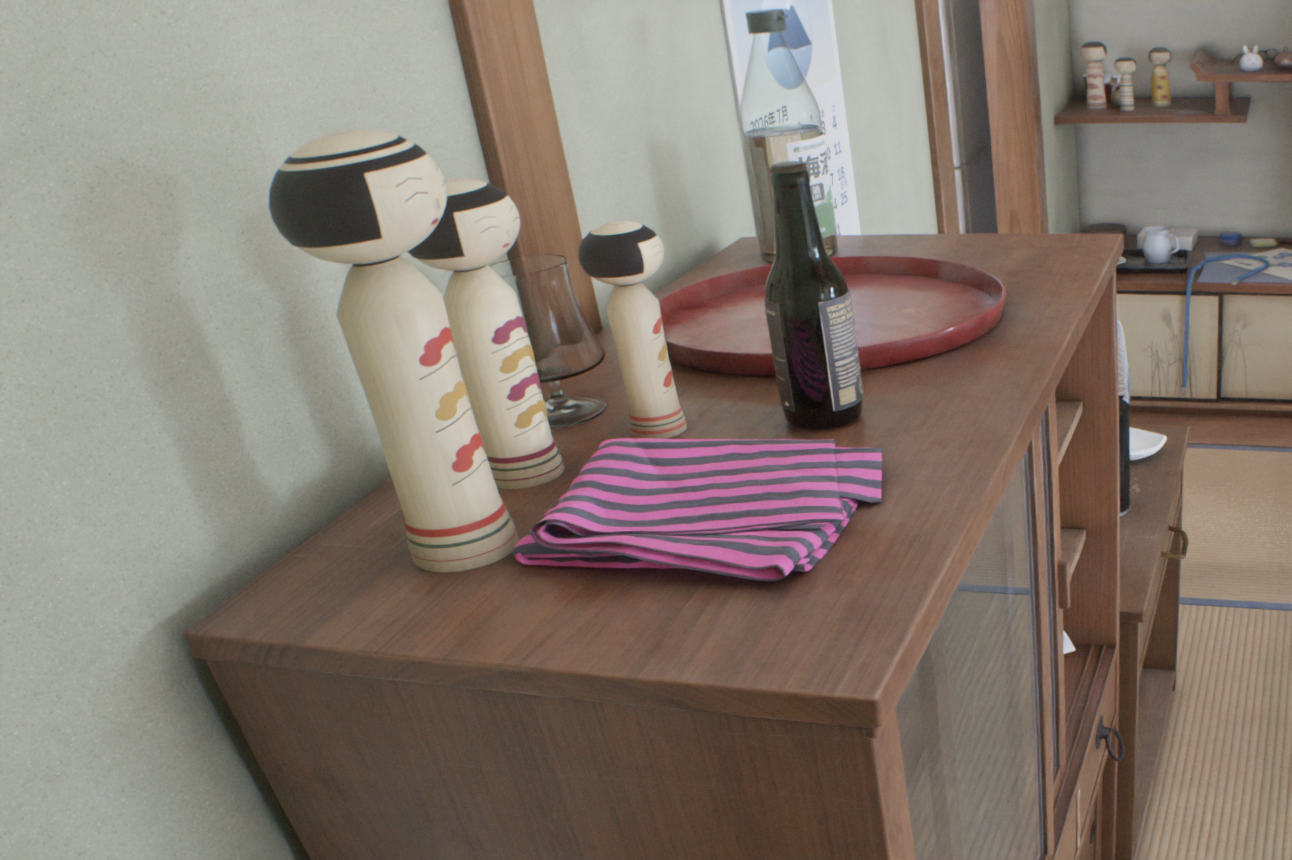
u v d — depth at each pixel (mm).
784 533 844
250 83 848
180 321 823
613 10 1307
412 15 1003
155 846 836
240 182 856
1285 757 2460
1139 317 3818
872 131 2146
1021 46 3217
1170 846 2270
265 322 900
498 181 1140
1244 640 2836
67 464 748
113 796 800
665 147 1457
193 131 807
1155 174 4075
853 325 989
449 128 1075
